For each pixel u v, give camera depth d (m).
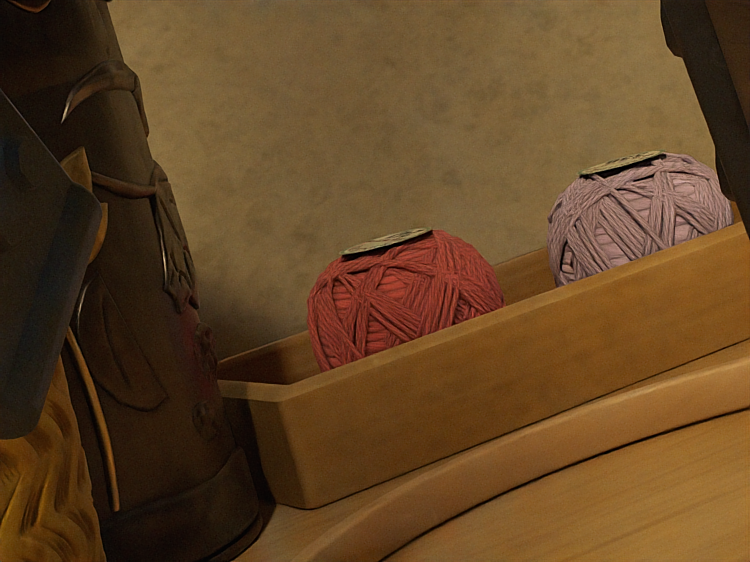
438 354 0.410
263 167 0.539
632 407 0.377
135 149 0.375
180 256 0.382
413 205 0.559
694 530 0.313
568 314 0.424
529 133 0.576
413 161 0.559
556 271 0.471
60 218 0.106
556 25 0.581
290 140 0.542
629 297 0.431
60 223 0.106
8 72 0.350
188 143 0.529
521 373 0.419
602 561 0.310
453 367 0.411
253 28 0.538
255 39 0.538
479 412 0.414
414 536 0.352
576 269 0.463
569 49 0.583
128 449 0.360
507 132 0.573
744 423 0.371
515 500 0.361
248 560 0.372
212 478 0.376
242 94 0.536
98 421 0.355
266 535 0.388
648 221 0.453
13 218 0.101
